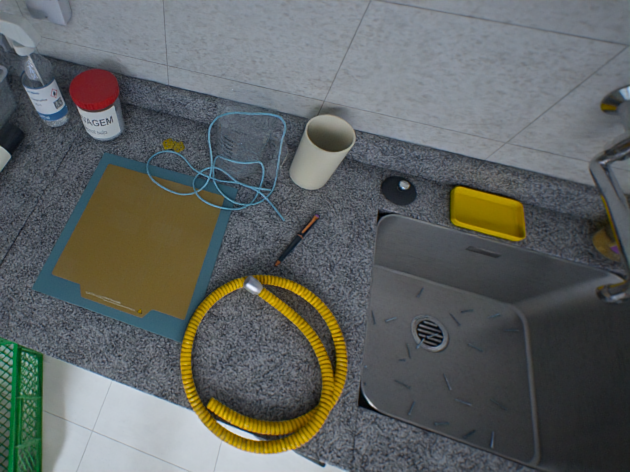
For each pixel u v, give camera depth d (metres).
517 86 0.548
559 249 0.670
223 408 0.546
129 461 1.261
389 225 0.745
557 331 0.748
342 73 0.626
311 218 0.699
